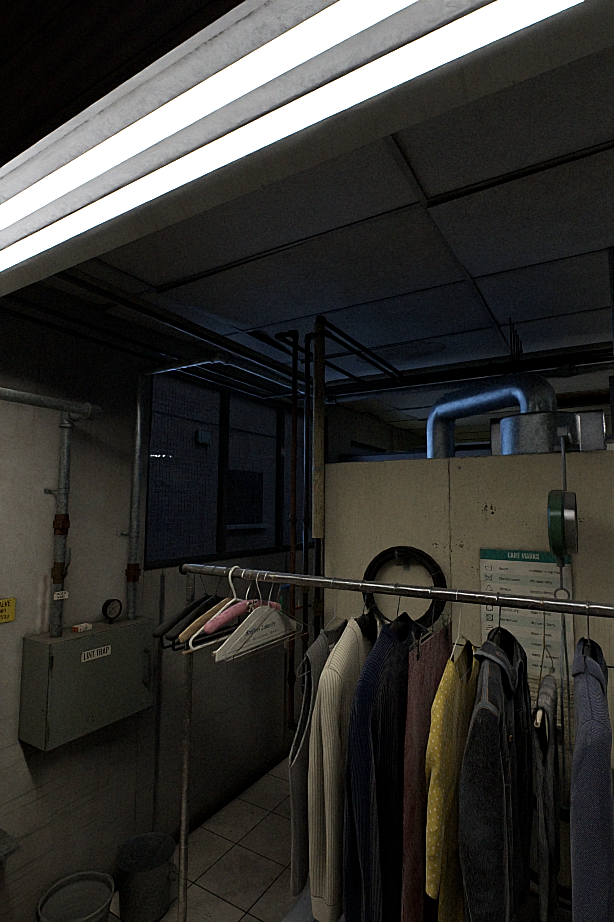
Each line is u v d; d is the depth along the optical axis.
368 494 2.063
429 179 1.403
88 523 2.236
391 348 2.872
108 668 2.062
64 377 2.163
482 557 1.784
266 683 3.356
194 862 2.462
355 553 2.070
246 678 3.172
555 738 1.191
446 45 0.653
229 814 2.857
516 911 1.123
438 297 2.192
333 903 1.089
